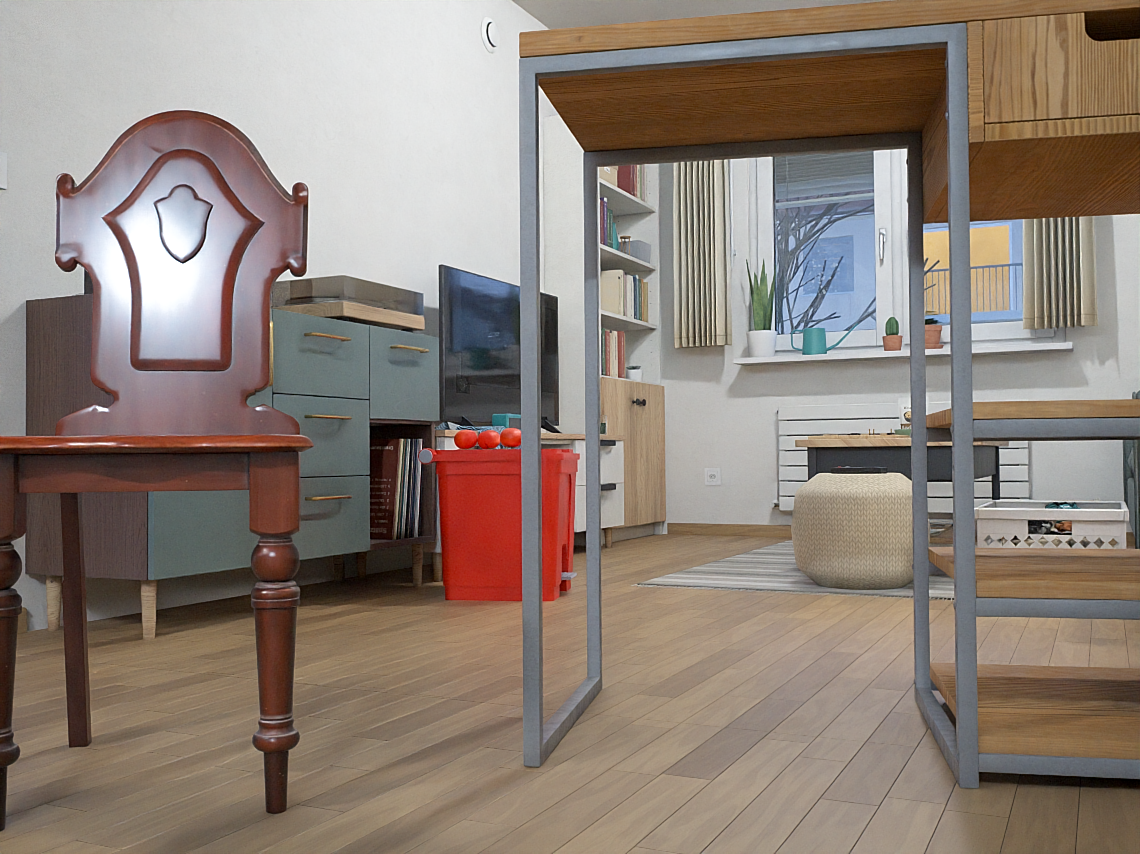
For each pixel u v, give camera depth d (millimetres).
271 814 1290
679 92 1648
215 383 1633
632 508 5342
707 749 1557
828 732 1646
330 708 1832
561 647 2394
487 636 2549
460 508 3182
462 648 2392
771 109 1733
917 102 1704
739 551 4709
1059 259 4804
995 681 1689
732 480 5617
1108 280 4888
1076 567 1509
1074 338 4943
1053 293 4796
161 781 1426
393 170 4108
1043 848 1158
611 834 1212
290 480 1287
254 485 1279
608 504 4806
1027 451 4951
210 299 1643
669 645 2407
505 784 1400
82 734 1597
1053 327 4982
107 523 2558
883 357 5153
